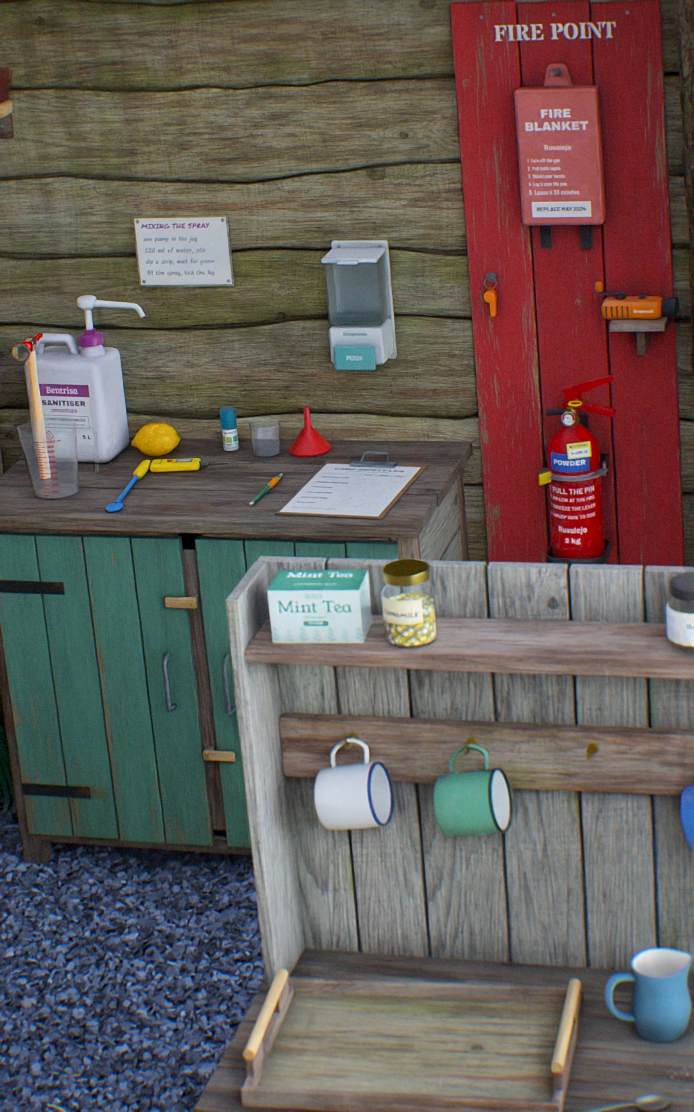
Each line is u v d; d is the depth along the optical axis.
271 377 5.505
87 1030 4.886
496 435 5.373
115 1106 4.612
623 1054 3.127
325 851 3.393
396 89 5.220
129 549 5.195
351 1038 3.209
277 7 5.233
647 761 3.187
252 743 3.220
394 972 3.370
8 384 5.701
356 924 3.421
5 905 5.389
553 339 5.266
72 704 5.358
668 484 5.295
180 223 5.442
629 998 3.251
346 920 3.419
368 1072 3.130
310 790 3.369
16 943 5.215
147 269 5.500
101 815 5.429
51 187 5.519
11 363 5.682
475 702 3.254
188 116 5.367
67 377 5.434
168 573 5.187
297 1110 3.078
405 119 5.228
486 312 5.290
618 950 3.311
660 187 5.094
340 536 5.023
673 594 3.032
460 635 3.162
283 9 5.230
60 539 5.235
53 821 5.471
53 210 5.529
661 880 3.260
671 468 5.282
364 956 3.417
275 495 5.200
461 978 3.339
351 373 5.447
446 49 5.152
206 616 5.193
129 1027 4.875
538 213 5.143
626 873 3.270
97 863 5.544
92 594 5.256
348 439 5.501
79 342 5.454
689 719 3.174
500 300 5.273
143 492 5.290
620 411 5.274
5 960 5.155
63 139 5.467
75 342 5.473
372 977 3.363
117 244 5.512
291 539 5.093
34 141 5.489
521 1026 3.198
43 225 5.547
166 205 5.448
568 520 5.258
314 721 3.309
